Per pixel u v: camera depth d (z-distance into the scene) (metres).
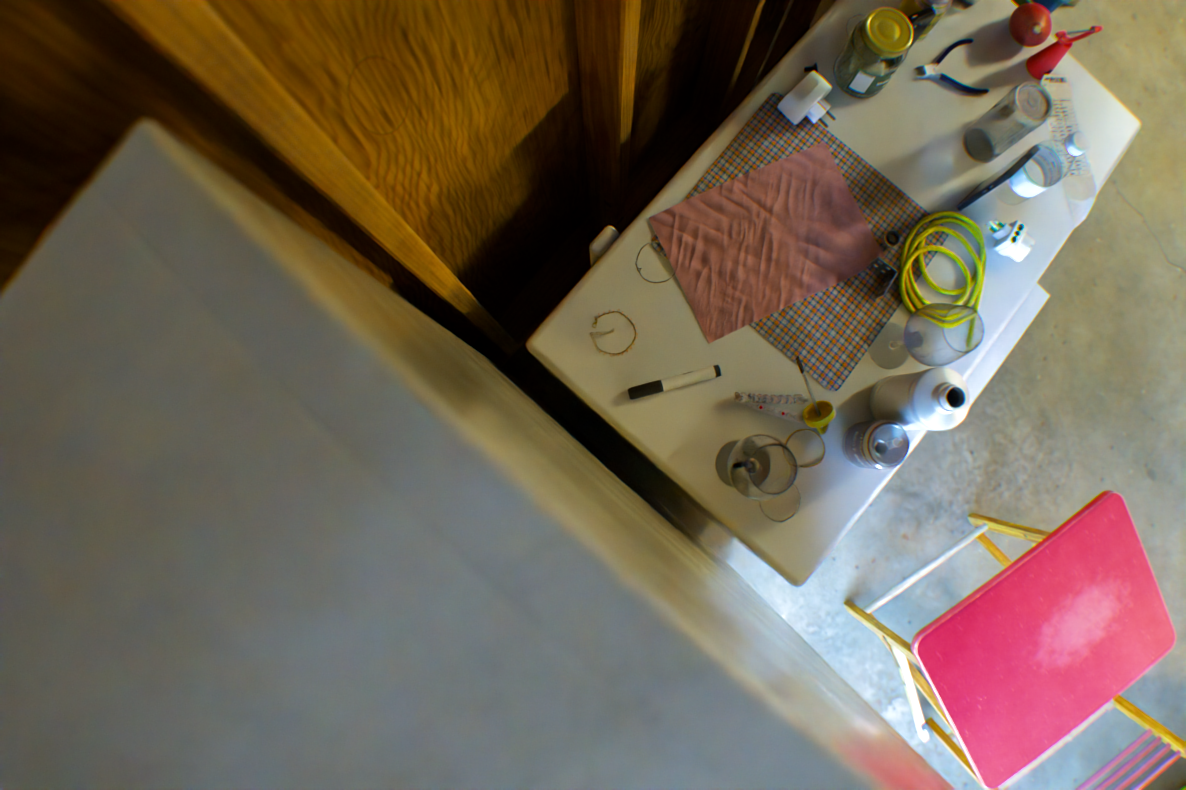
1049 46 1.074
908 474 1.923
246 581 0.269
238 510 0.271
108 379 0.275
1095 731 1.864
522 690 0.266
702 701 0.266
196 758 0.263
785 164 1.112
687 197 1.108
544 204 1.543
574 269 1.924
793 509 1.074
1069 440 1.932
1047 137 1.124
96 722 0.263
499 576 0.270
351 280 0.420
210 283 0.278
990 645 1.252
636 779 0.264
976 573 1.902
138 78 0.469
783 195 1.108
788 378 1.089
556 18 0.954
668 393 1.087
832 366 1.089
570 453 0.666
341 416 0.274
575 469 0.532
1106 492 1.270
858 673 1.881
